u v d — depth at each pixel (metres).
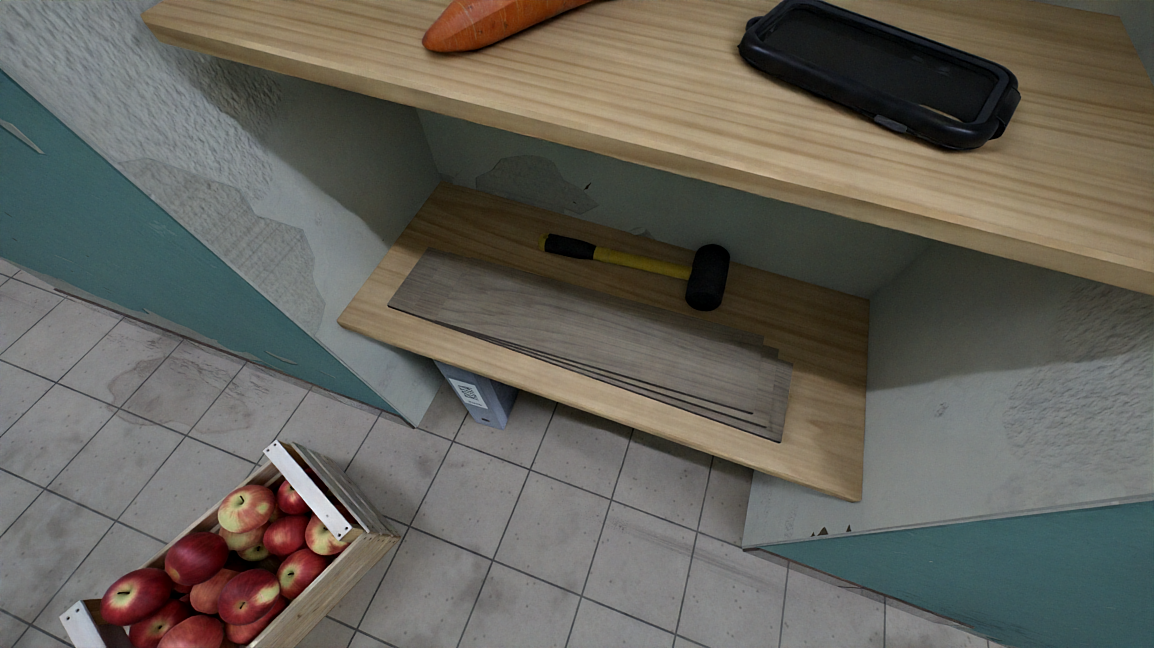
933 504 0.438
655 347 0.632
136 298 0.831
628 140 0.269
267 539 0.773
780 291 0.715
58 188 0.450
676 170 0.275
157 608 0.710
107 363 1.104
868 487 0.555
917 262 0.609
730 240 0.706
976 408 0.423
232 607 0.670
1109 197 0.252
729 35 0.327
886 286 0.674
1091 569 0.385
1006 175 0.259
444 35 0.283
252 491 0.761
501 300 0.664
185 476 0.977
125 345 1.130
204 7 0.327
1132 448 0.285
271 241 0.524
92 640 0.656
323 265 0.611
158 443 1.011
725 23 0.335
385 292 0.695
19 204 0.551
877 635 0.865
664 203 0.687
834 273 0.691
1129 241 0.236
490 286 0.677
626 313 0.659
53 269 0.868
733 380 0.610
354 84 0.304
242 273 0.502
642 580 0.901
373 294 0.692
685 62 0.308
